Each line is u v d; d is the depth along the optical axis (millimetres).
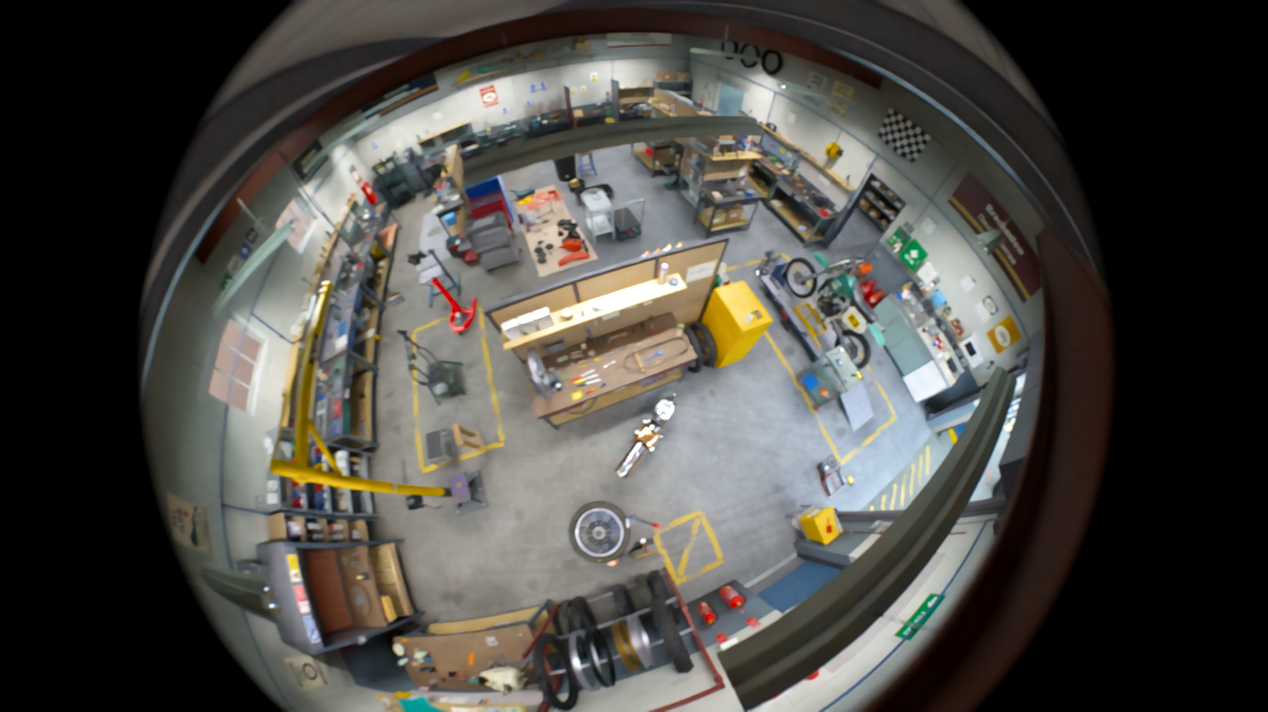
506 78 4977
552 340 2947
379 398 3814
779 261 5030
